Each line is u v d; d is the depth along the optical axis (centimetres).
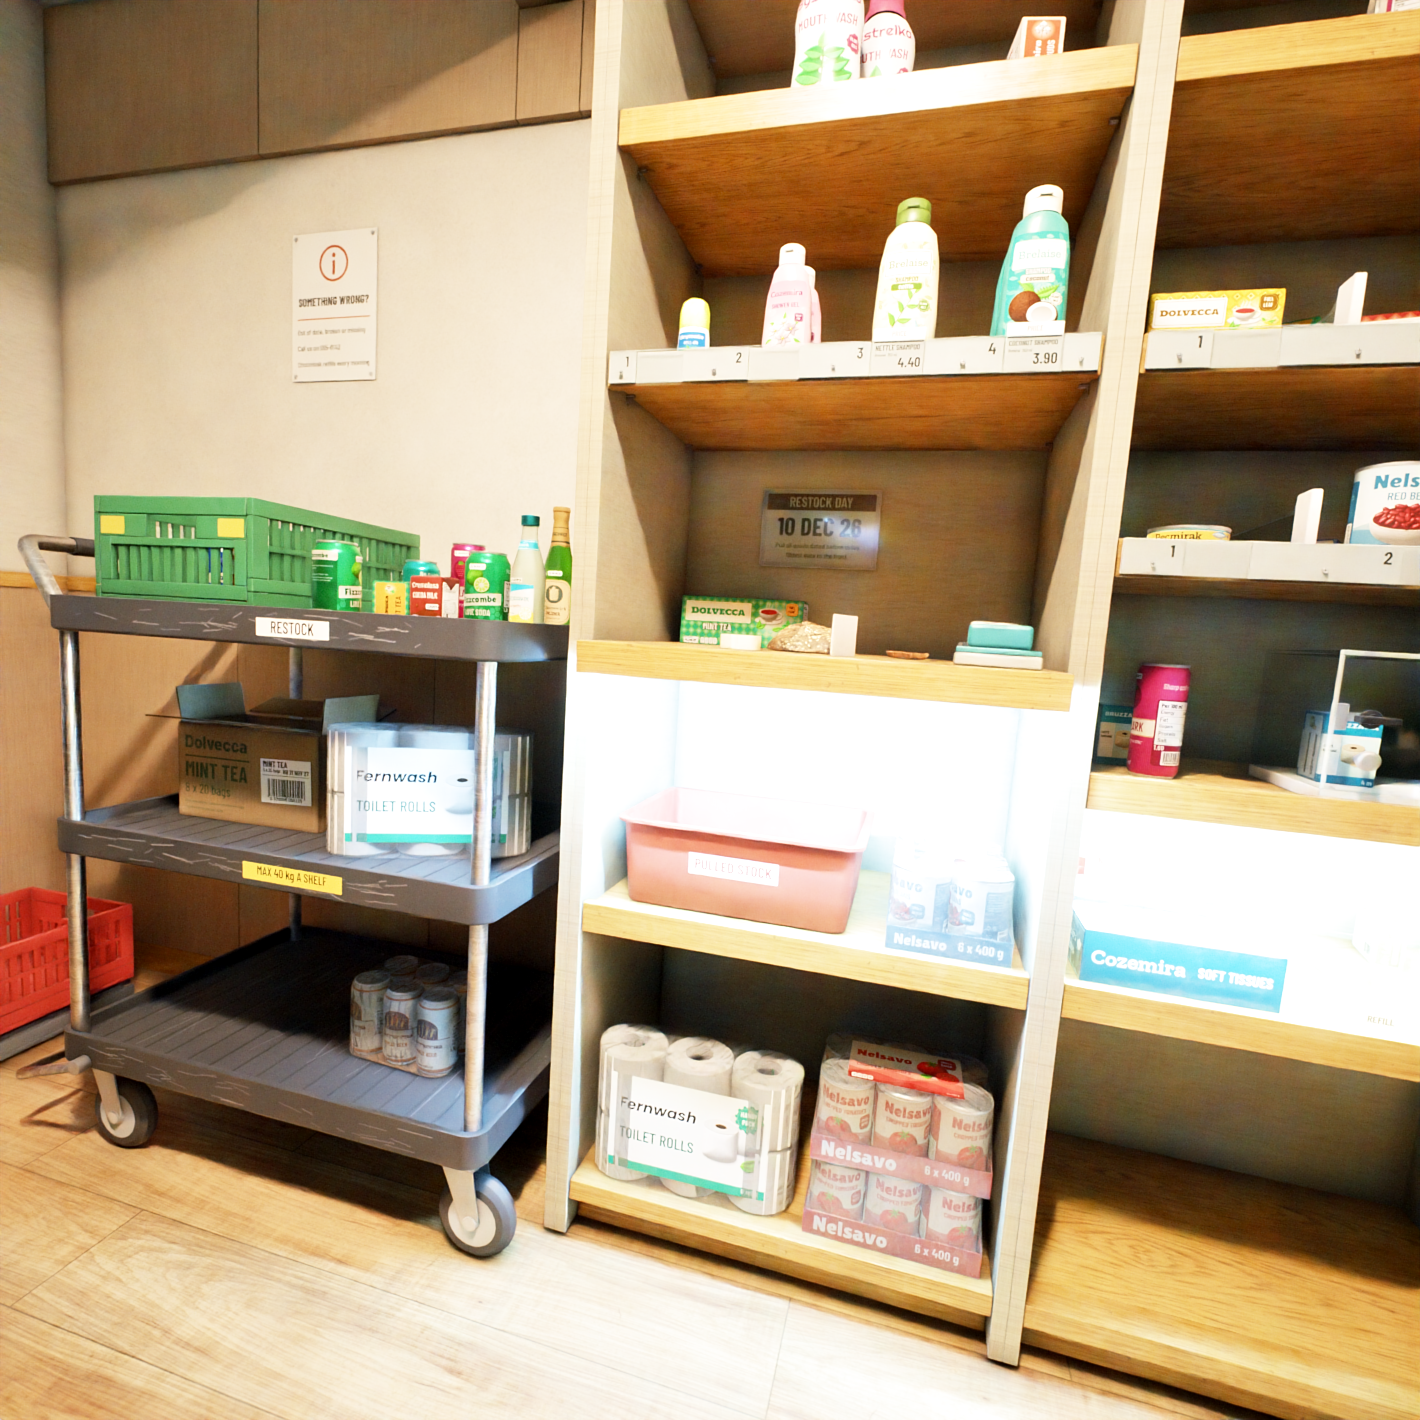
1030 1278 103.3
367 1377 94.2
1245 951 92.4
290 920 169.3
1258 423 103.9
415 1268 110.2
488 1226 110.8
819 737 139.9
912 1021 140.3
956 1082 107.8
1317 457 115.1
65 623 116.5
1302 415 99.5
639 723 126.9
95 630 115.1
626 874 127.7
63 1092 144.2
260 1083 114.7
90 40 169.3
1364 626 115.6
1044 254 90.8
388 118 151.5
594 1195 115.1
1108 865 128.6
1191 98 85.8
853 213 113.4
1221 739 122.2
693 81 122.9
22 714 181.9
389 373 159.0
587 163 143.2
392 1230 116.7
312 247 160.6
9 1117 136.6
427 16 147.2
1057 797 91.6
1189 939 95.1
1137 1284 103.4
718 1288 110.0
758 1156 109.9
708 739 145.7
